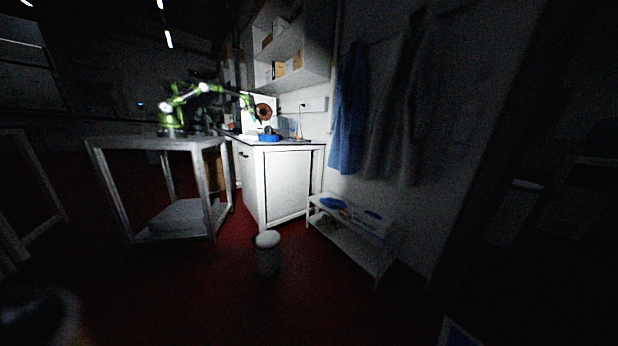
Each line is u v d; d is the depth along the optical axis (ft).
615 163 4.738
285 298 3.011
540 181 6.487
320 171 5.342
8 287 2.834
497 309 3.113
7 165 8.472
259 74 6.540
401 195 3.466
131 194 6.446
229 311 2.735
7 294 1.027
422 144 3.003
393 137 3.253
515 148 2.118
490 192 2.362
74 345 0.927
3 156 9.871
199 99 17.234
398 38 2.835
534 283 3.765
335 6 3.967
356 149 3.882
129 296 2.842
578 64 5.516
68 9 10.736
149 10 13.026
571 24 1.699
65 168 8.692
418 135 2.726
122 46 13.582
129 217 5.007
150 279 3.165
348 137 4.067
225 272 3.435
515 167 2.477
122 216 3.295
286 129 4.905
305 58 3.818
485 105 2.298
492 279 3.784
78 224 4.527
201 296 2.933
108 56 12.682
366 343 2.460
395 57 2.858
